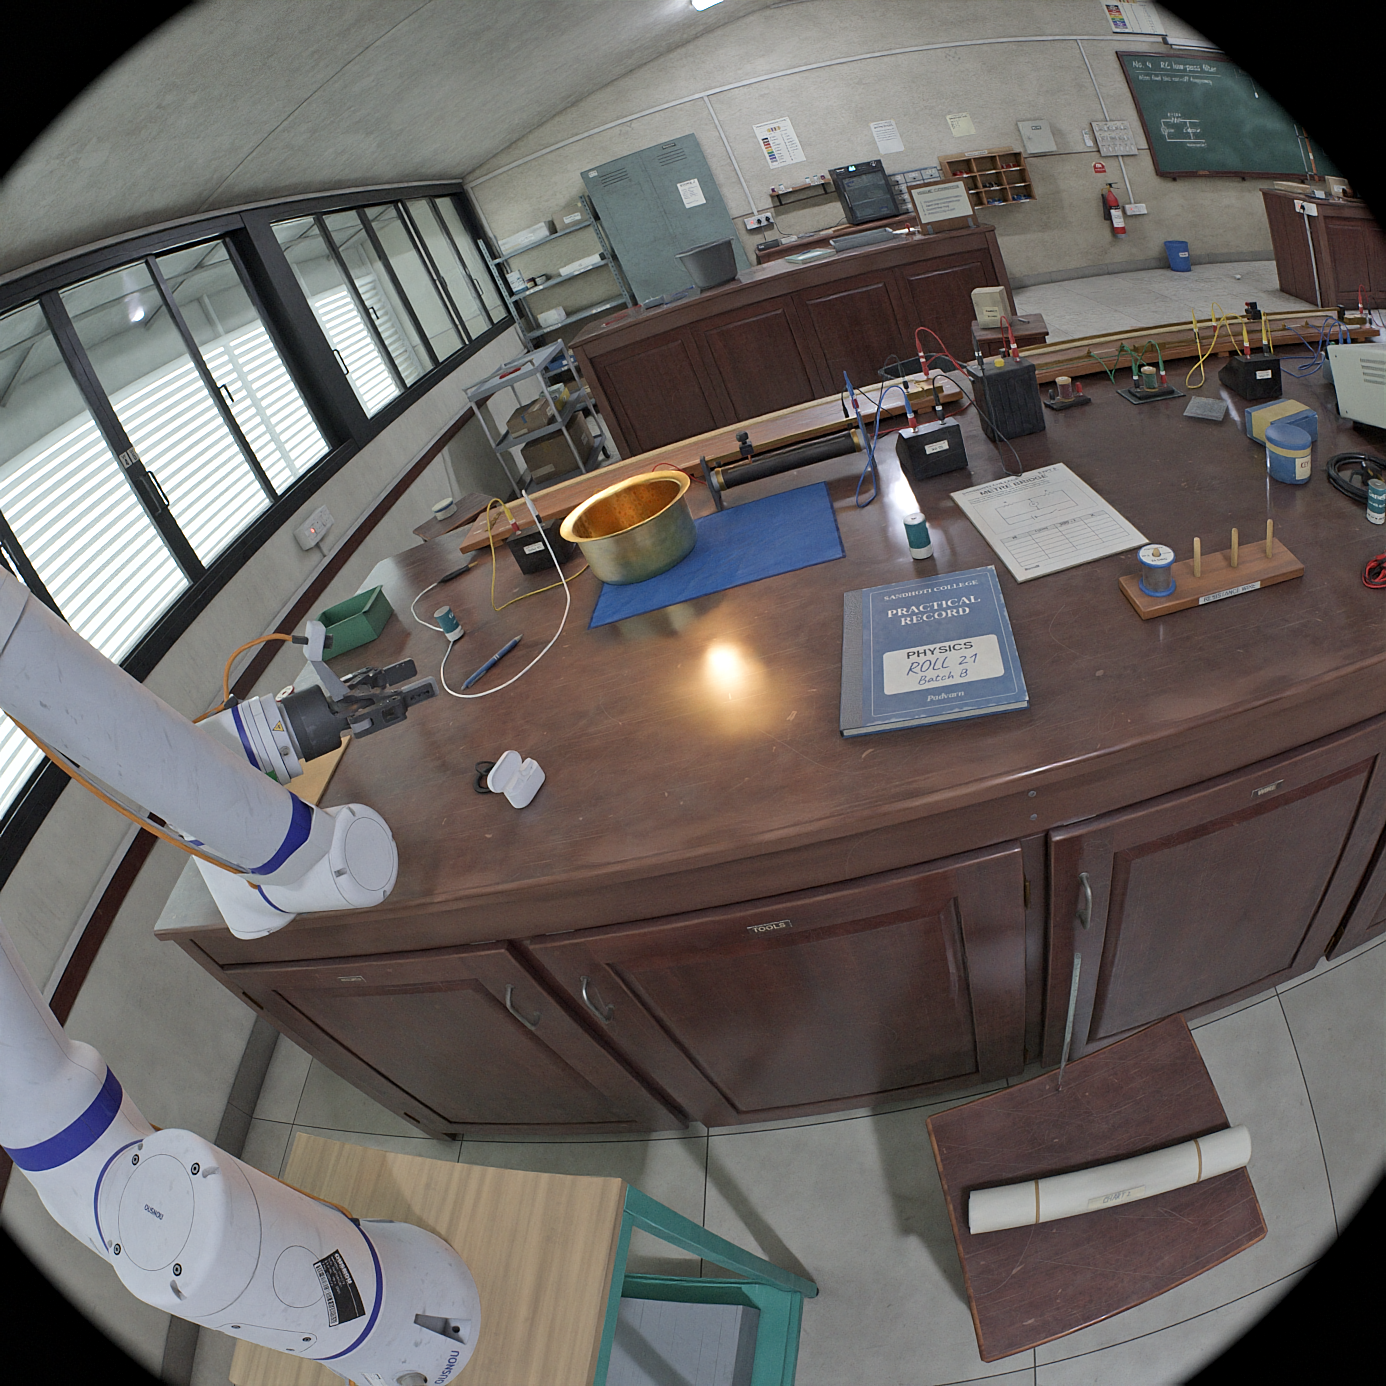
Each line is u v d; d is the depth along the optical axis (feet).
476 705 3.926
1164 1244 1.575
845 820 2.483
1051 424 4.097
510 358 17.614
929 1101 4.192
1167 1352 2.159
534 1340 1.509
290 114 6.371
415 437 12.433
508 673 4.057
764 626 3.506
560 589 4.625
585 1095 4.071
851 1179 3.969
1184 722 2.164
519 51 9.144
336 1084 5.860
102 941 4.934
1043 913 2.908
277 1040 6.503
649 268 16.962
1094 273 16.863
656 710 3.314
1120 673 2.447
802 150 15.876
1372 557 2.223
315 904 2.203
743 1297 3.178
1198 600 2.496
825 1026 3.379
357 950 3.327
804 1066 3.672
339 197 10.856
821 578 3.647
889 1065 3.664
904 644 2.970
